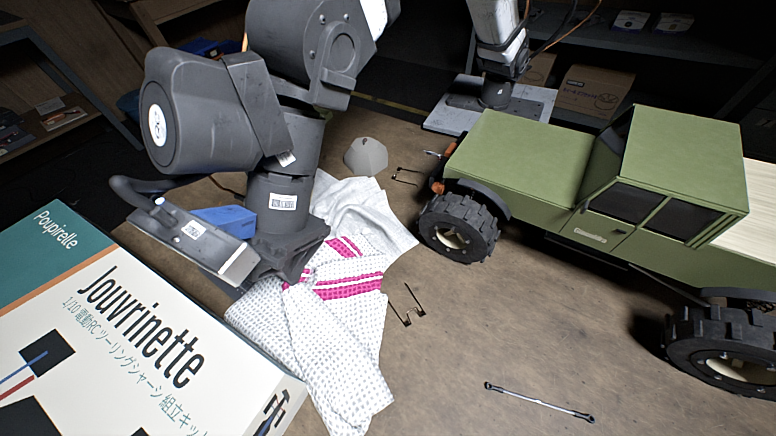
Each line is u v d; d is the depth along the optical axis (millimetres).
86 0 1772
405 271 419
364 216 445
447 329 365
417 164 559
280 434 304
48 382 261
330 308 365
